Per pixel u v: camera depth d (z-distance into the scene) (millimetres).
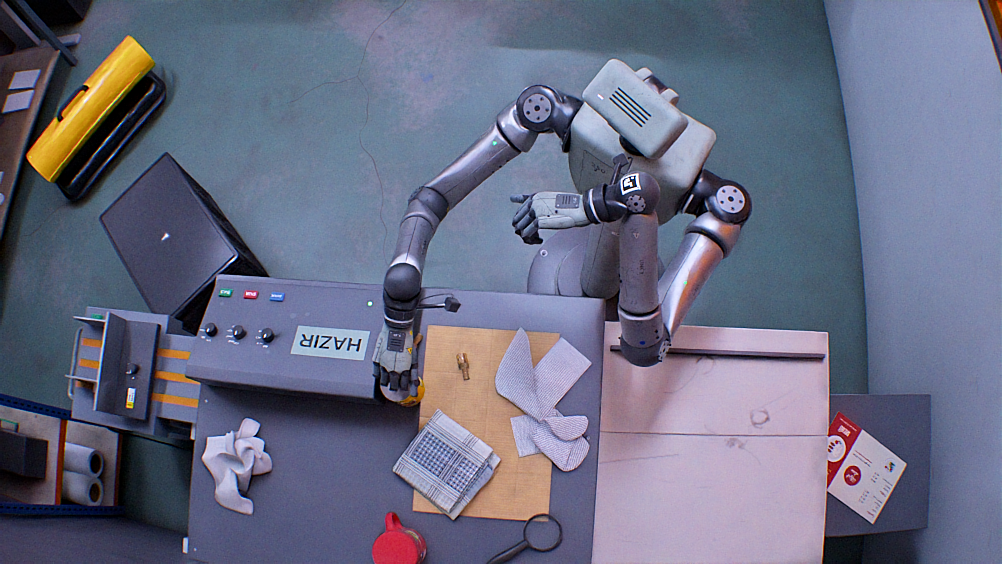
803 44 2998
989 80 1678
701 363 1613
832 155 2831
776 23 3032
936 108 2038
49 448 2007
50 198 2862
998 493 1530
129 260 2307
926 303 2115
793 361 1607
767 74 2948
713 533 1499
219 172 2861
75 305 2702
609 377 1609
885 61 2430
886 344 2415
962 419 1800
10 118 2811
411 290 1313
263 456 1488
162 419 1915
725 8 3055
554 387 1520
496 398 1527
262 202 2814
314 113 2927
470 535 1446
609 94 1204
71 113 2565
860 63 2683
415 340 1552
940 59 1979
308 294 1567
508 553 1418
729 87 2927
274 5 3117
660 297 1339
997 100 1643
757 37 3007
